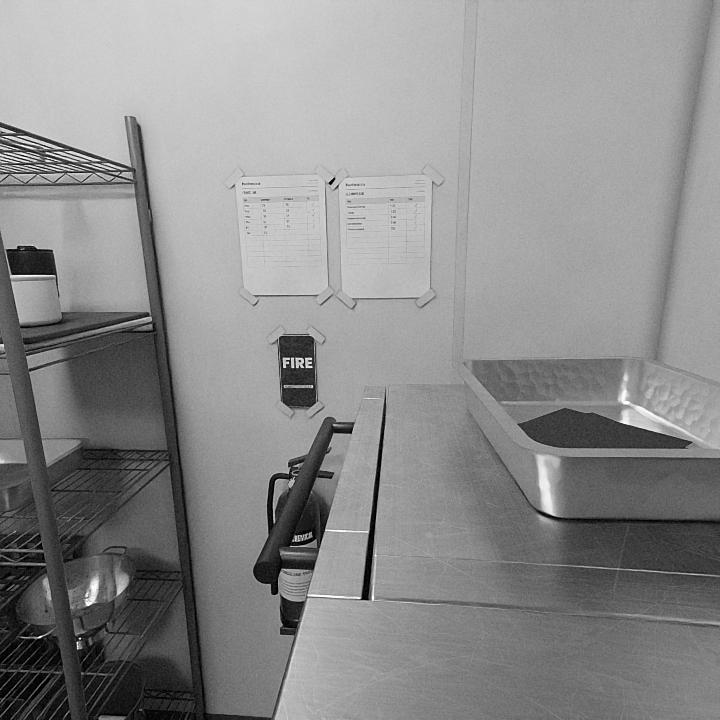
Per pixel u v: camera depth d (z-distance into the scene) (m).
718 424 0.472
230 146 1.067
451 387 0.724
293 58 1.013
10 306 0.724
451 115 1.006
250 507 1.282
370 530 0.367
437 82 0.995
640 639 0.250
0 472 1.138
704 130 0.928
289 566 0.382
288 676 0.231
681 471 0.337
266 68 1.023
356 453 0.495
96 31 1.042
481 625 0.259
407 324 1.120
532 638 0.251
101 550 1.364
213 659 1.415
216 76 1.037
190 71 1.040
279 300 1.139
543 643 0.248
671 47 0.941
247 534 1.303
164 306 1.173
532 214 1.035
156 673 1.448
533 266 1.060
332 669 0.234
